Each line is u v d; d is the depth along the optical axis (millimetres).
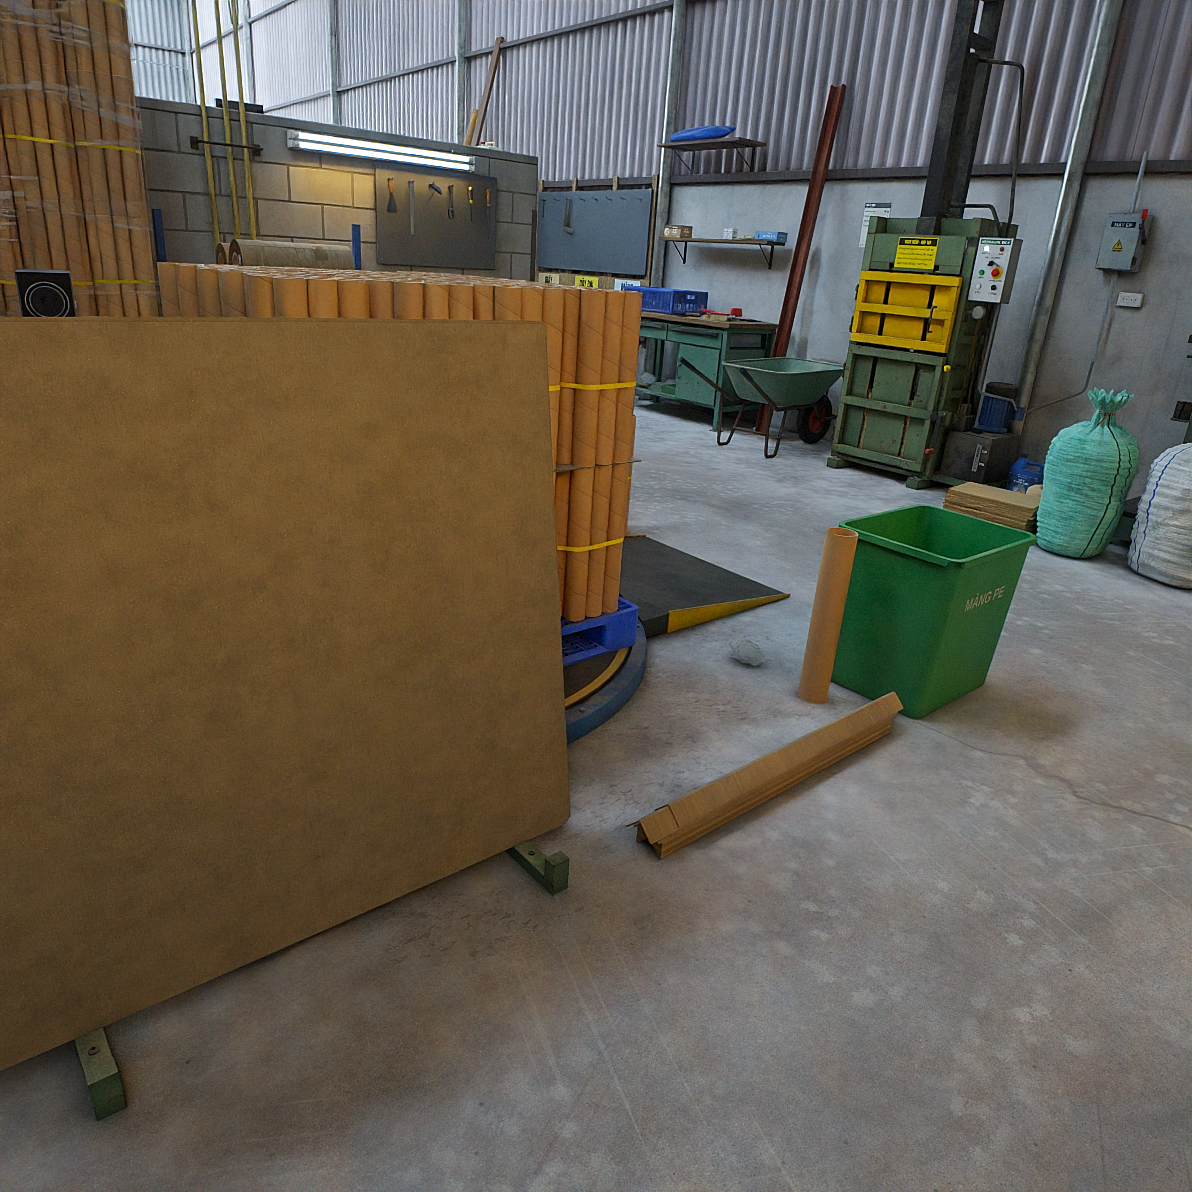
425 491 1444
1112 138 4624
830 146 5890
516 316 1940
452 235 5611
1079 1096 1280
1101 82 4541
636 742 2178
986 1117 1239
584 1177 1121
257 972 1405
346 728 1426
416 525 1444
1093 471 3774
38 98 3233
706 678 2548
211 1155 1111
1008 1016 1420
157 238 4342
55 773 1150
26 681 1109
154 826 1249
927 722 2379
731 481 4983
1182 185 4415
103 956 1232
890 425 5228
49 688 1128
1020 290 5173
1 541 1064
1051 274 4924
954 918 1639
